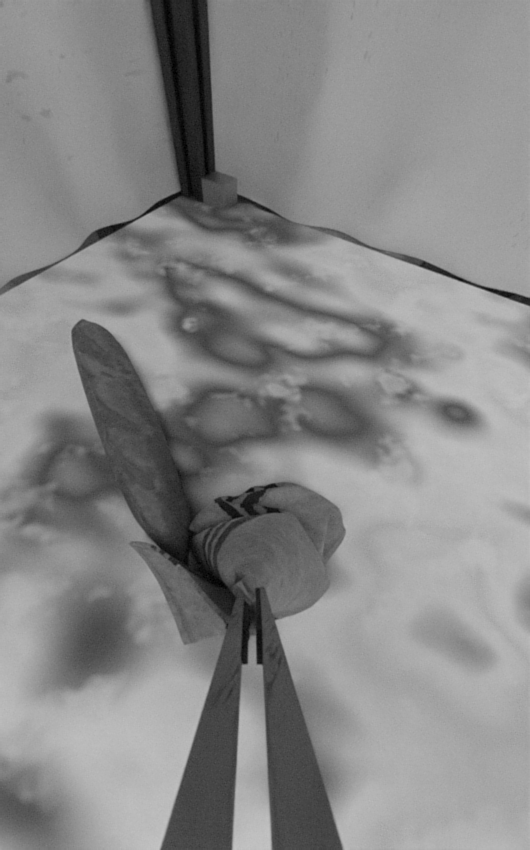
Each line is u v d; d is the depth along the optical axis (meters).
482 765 0.187
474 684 0.205
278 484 0.251
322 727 0.190
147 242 0.386
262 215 0.428
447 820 0.176
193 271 0.367
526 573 0.239
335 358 0.322
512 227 0.322
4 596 0.209
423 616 0.221
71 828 0.165
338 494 0.257
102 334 0.280
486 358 0.336
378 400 0.302
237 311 0.343
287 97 0.313
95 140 0.310
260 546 0.157
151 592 0.216
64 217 0.338
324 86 0.285
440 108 0.268
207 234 0.401
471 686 0.204
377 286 0.377
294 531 0.197
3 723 0.181
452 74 0.248
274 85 0.312
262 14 0.273
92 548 0.226
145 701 0.190
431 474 0.271
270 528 0.187
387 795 0.178
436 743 0.190
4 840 0.161
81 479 0.248
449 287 0.386
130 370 0.270
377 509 0.253
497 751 0.190
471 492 0.266
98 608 0.210
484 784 0.183
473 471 0.275
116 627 0.206
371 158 0.330
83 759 0.177
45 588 0.213
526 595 0.232
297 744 0.052
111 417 0.238
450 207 0.338
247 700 0.193
